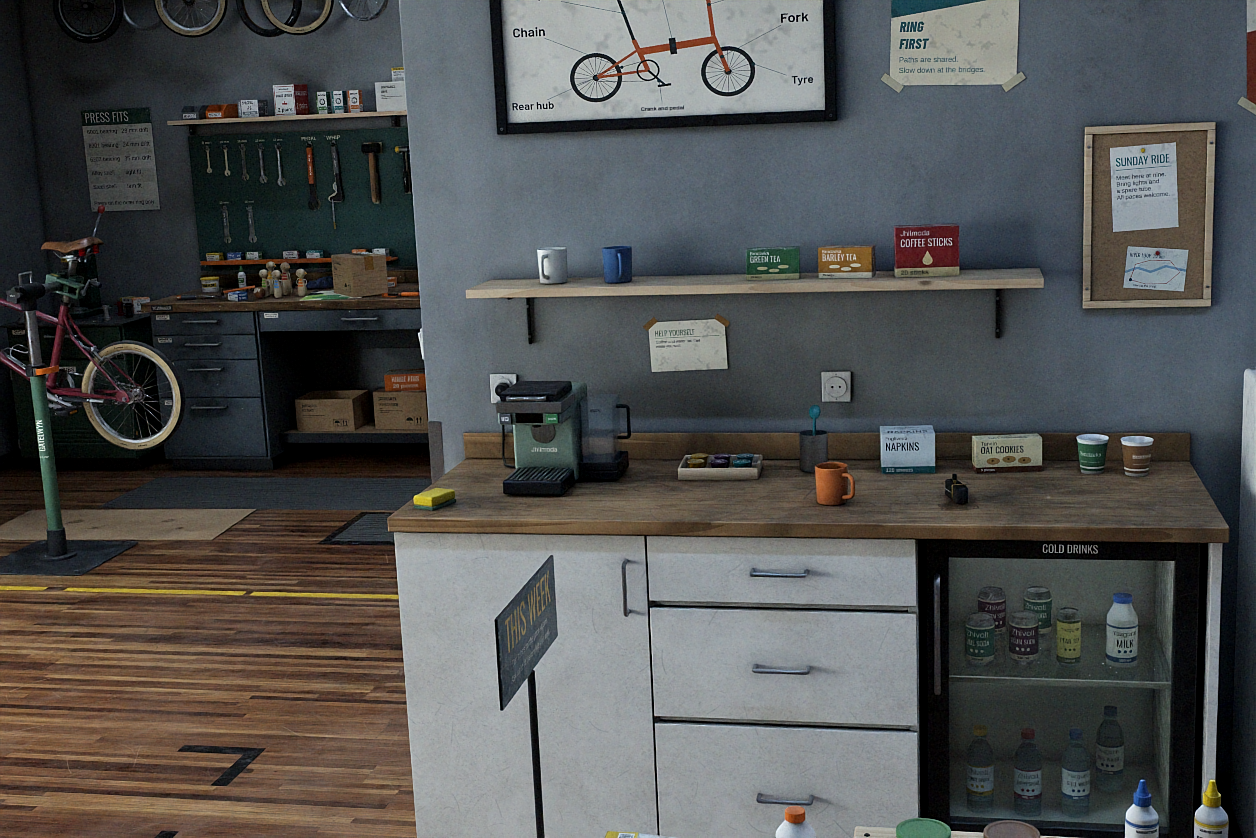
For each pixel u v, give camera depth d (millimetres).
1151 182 3759
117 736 4798
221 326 8121
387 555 6612
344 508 7416
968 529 3405
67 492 8000
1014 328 3904
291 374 8493
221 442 8253
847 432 4042
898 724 3544
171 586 6312
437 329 4212
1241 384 3821
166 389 8257
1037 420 3938
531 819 3778
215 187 8699
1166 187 3754
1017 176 3830
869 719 3555
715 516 3560
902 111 3855
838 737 3579
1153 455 3885
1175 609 3420
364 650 5463
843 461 4029
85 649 5604
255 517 7334
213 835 4108
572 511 3659
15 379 8424
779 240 3979
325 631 5681
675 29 3918
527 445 3918
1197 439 3868
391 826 4114
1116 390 3884
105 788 4428
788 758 3614
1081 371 3892
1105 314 3853
